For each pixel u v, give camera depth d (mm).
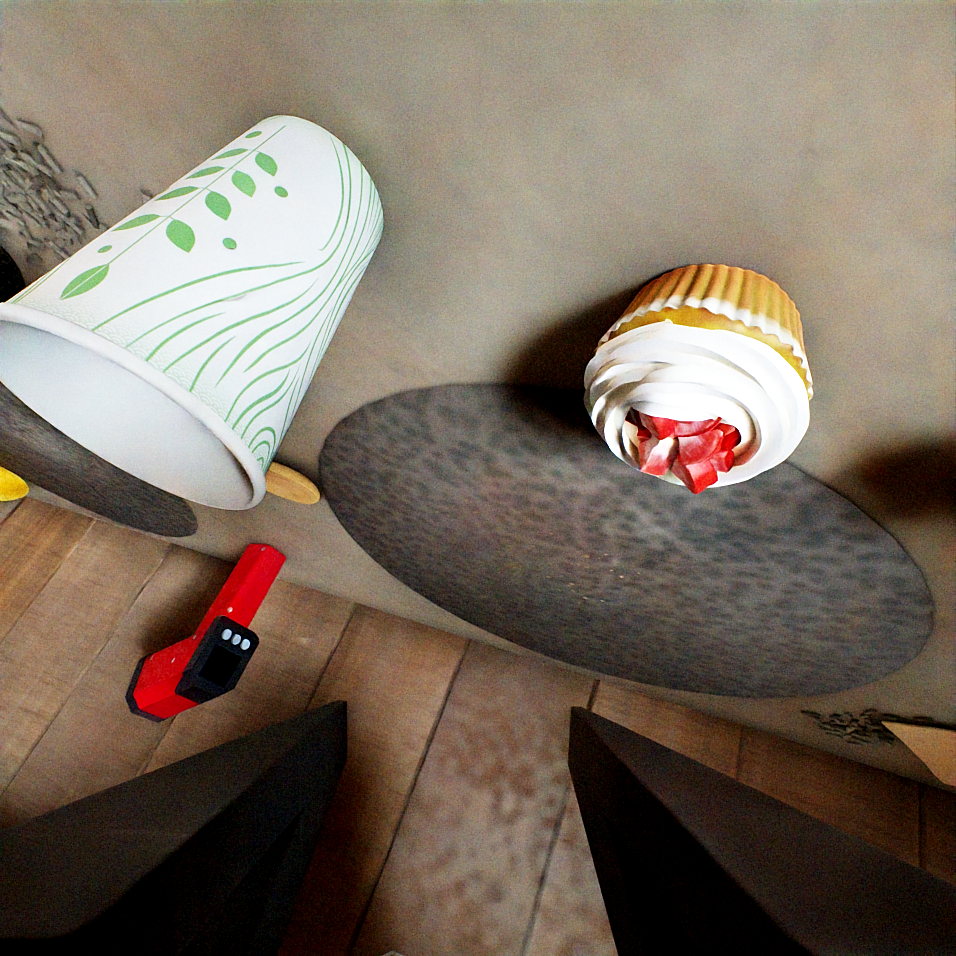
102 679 687
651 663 485
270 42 168
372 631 667
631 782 68
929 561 257
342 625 677
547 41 143
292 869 74
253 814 62
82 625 731
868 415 203
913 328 171
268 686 652
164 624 714
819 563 280
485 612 528
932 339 172
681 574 339
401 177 189
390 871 539
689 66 137
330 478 401
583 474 289
